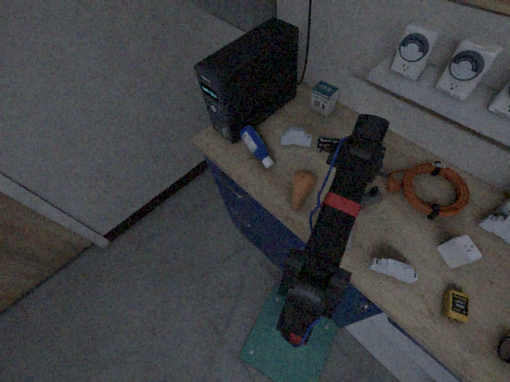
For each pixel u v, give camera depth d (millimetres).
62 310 1577
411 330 608
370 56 799
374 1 694
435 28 567
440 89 627
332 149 636
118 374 1383
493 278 648
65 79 1053
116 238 1792
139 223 1835
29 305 1610
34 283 1645
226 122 848
